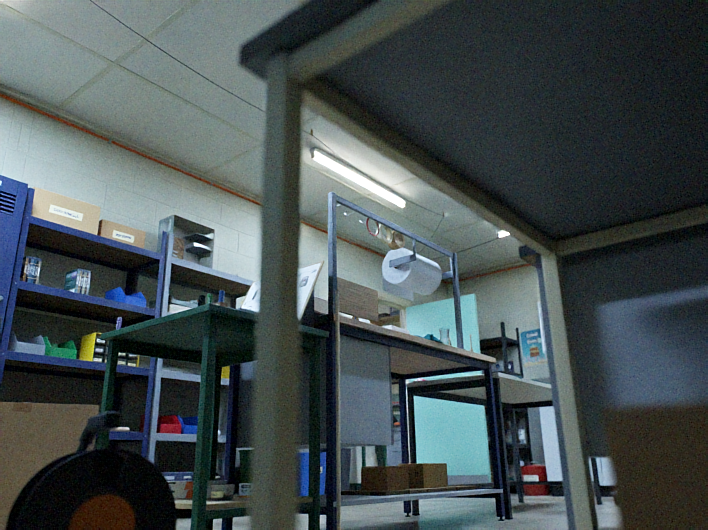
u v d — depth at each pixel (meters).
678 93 0.839
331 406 2.344
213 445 2.606
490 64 0.772
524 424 6.593
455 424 6.078
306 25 0.700
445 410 6.186
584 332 1.395
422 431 6.288
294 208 0.685
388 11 0.639
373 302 2.689
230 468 2.638
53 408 2.189
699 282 1.266
